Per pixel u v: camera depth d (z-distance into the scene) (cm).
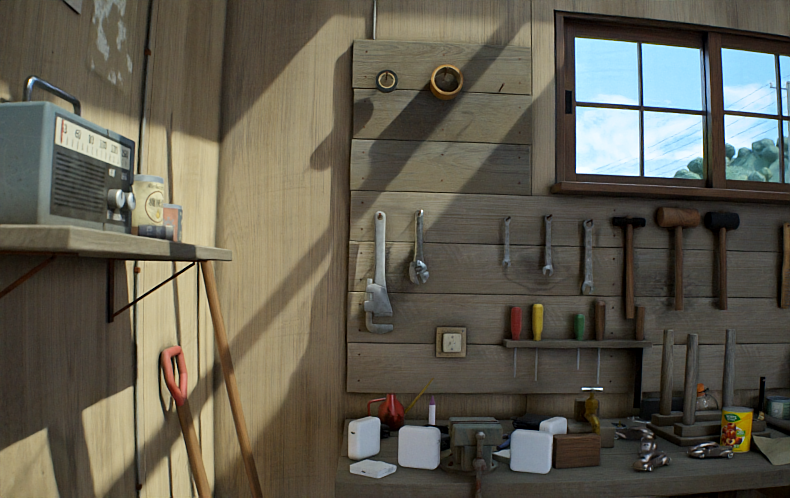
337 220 199.3
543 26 202.6
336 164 199.5
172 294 154.1
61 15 89.9
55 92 68.6
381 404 186.3
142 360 132.7
